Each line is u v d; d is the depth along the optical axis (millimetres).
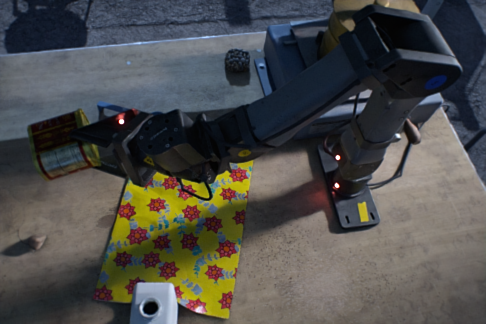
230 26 2180
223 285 758
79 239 778
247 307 745
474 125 2003
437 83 534
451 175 912
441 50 514
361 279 787
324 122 868
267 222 825
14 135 871
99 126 682
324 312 752
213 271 769
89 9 2156
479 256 828
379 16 529
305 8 2293
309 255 800
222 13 2221
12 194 809
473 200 887
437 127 972
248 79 993
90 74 962
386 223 845
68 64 970
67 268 752
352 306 761
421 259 815
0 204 798
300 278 778
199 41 1038
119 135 635
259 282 768
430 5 1253
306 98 542
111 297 731
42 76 948
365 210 843
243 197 844
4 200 802
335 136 936
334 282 780
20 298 721
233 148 601
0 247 760
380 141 680
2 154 848
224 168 623
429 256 819
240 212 828
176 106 939
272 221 827
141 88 955
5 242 765
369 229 836
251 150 583
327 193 867
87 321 713
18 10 2112
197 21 2178
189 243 790
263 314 742
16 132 874
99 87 946
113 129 672
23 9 2118
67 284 739
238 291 757
